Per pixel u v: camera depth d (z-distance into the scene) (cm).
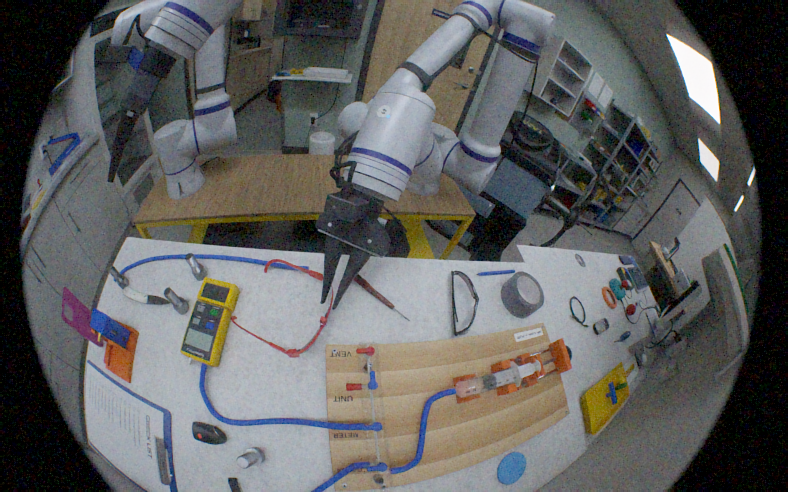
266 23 229.5
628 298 70.8
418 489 21.8
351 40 128.7
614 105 151.9
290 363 32.2
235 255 41.8
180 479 9.9
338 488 19.2
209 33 13.6
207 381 25.0
